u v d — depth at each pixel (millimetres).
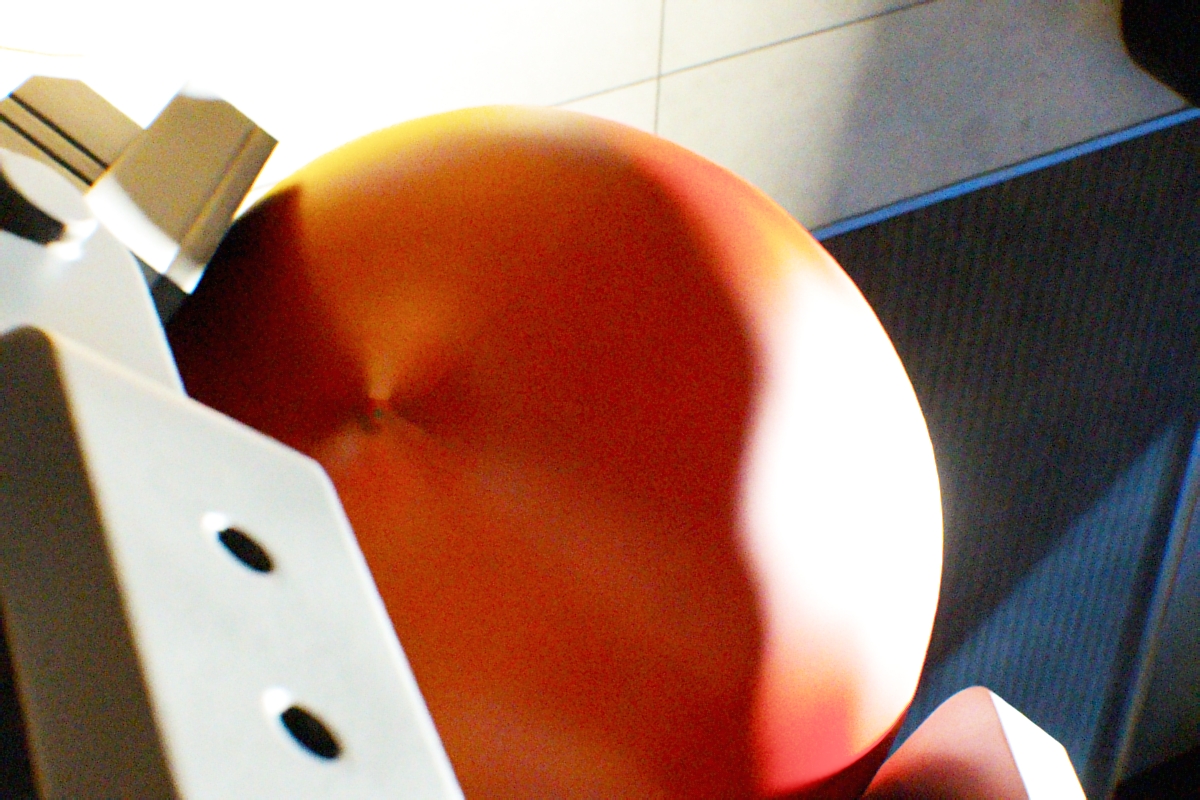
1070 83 1998
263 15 716
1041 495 2353
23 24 674
